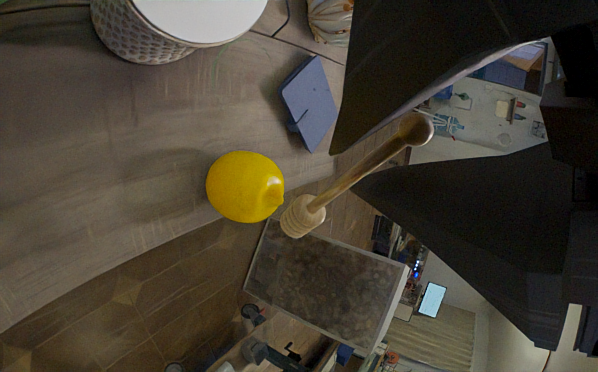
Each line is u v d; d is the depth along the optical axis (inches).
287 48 8.86
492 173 2.33
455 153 146.43
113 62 3.50
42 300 3.10
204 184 7.93
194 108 6.45
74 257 4.06
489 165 2.49
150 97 4.96
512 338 115.84
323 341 127.67
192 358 43.99
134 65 4.07
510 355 108.34
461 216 1.99
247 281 54.48
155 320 34.09
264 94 8.93
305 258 51.32
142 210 5.94
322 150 14.54
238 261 52.03
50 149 2.83
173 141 6.23
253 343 48.27
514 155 2.44
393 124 122.75
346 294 47.15
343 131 2.55
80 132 3.46
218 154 8.07
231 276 51.11
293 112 10.06
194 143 6.98
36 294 2.93
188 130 6.58
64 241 3.72
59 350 16.66
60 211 3.49
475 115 135.49
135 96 4.53
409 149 163.95
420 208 2.36
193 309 42.46
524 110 119.32
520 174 2.09
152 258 31.94
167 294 35.97
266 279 53.83
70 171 3.52
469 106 134.97
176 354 39.56
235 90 7.61
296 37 8.98
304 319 48.54
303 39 9.41
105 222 4.85
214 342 50.08
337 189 4.52
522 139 126.83
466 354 139.22
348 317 46.05
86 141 3.72
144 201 5.93
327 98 11.96
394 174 3.34
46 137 2.63
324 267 49.66
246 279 54.62
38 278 3.00
